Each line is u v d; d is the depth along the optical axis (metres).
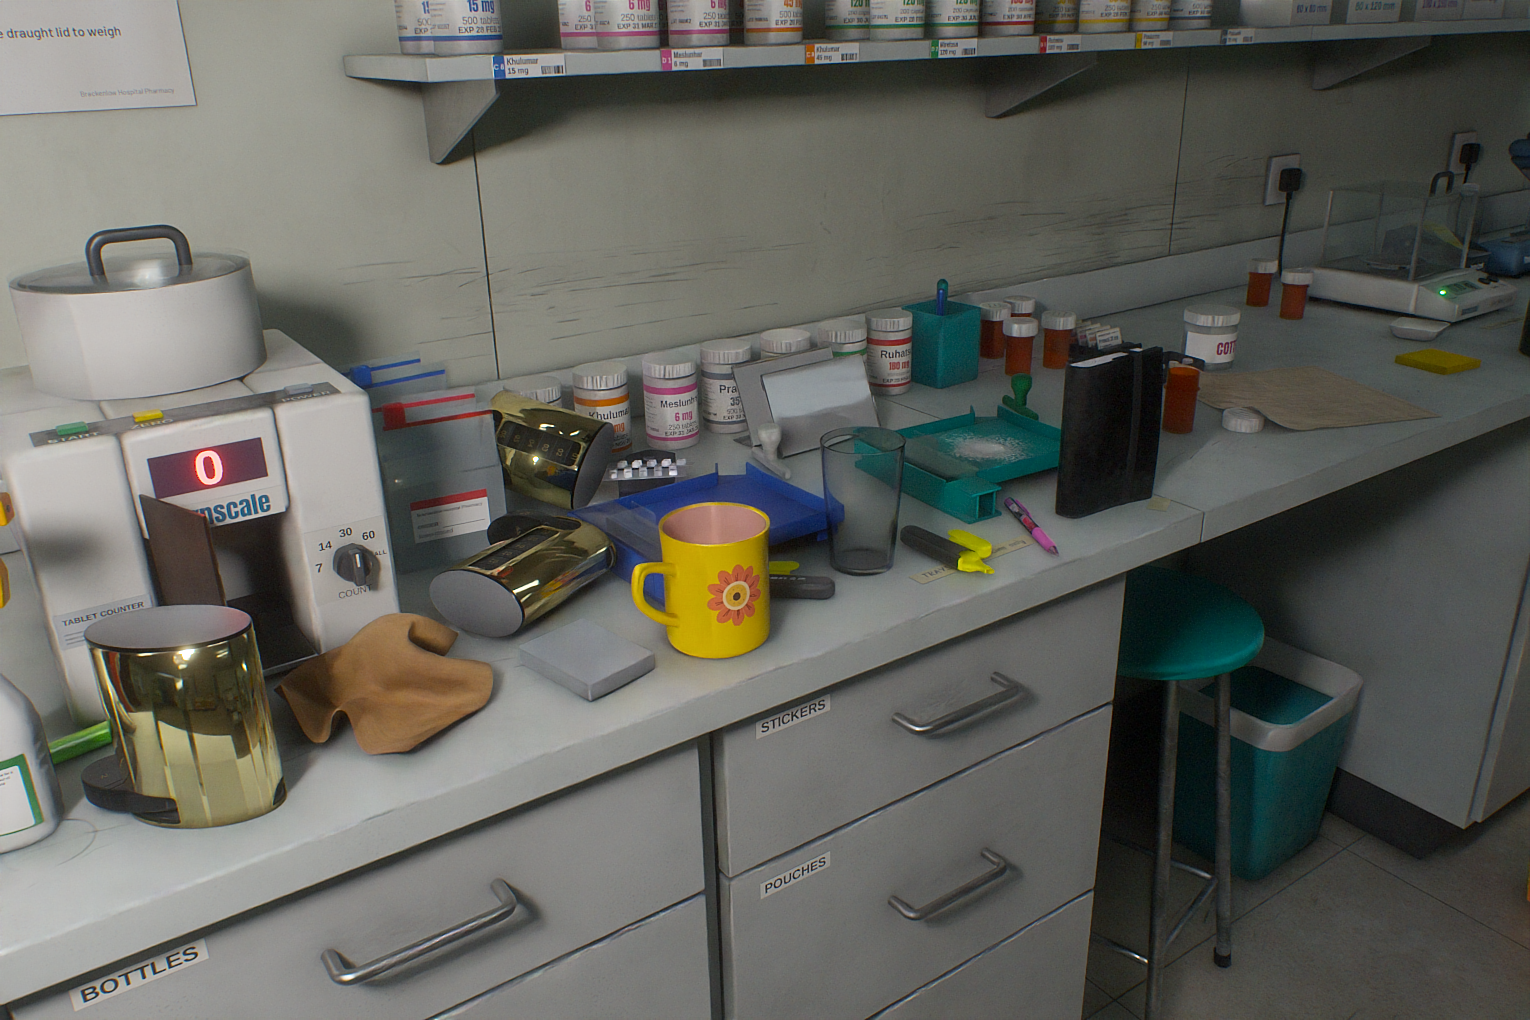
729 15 1.309
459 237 1.339
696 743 0.934
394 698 0.890
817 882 1.065
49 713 0.889
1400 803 2.075
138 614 0.749
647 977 0.980
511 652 0.961
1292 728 1.886
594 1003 0.955
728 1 1.217
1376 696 2.065
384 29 1.230
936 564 1.098
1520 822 2.162
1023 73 1.642
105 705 0.736
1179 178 2.008
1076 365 1.143
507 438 1.234
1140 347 1.197
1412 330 1.786
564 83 1.355
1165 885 1.586
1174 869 2.063
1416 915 1.946
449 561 1.127
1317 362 1.697
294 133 1.211
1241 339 1.824
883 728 1.054
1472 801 1.974
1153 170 1.965
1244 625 1.567
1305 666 2.102
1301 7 1.767
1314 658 2.087
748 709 0.924
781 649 0.956
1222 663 1.485
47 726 0.872
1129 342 1.743
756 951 1.047
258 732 0.751
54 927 0.675
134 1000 0.734
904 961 1.175
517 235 1.377
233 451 0.852
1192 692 1.990
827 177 1.599
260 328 0.971
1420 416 1.458
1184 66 1.933
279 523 0.945
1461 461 1.853
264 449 0.865
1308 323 1.908
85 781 0.768
